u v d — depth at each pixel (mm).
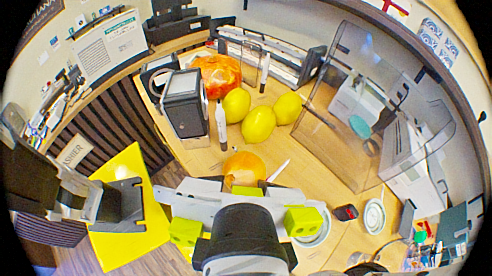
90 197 139
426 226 160
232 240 71
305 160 314
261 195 119
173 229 97
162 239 199
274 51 466
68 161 329
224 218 96
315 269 179
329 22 353
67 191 75
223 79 333
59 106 239
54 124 212
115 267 127
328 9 316
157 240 195
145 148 815
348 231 220
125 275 496
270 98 424
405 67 231
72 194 83
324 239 197
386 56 272
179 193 118
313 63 369
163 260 688
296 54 419
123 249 161
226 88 347
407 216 188
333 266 178
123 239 175
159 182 1037
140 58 476
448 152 152
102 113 441
